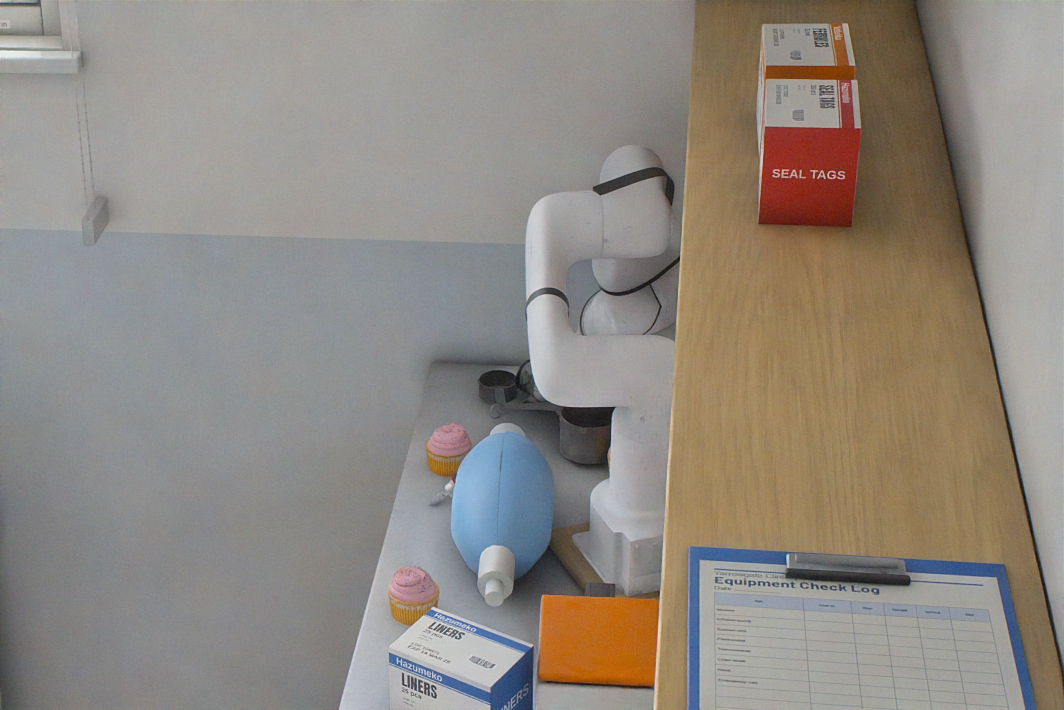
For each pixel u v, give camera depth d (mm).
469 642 2192
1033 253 1591
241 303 3013
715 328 1840
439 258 2896
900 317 1828
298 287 2976
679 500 1599
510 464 2452
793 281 1907
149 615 3332
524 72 2735
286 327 3012
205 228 2969
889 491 1584
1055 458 1453
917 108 2242
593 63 2704
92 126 2937
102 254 3033
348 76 2801
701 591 1483
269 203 2923
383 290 2943
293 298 2986
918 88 2292
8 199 3030
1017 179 1688
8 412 3212
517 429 2598
